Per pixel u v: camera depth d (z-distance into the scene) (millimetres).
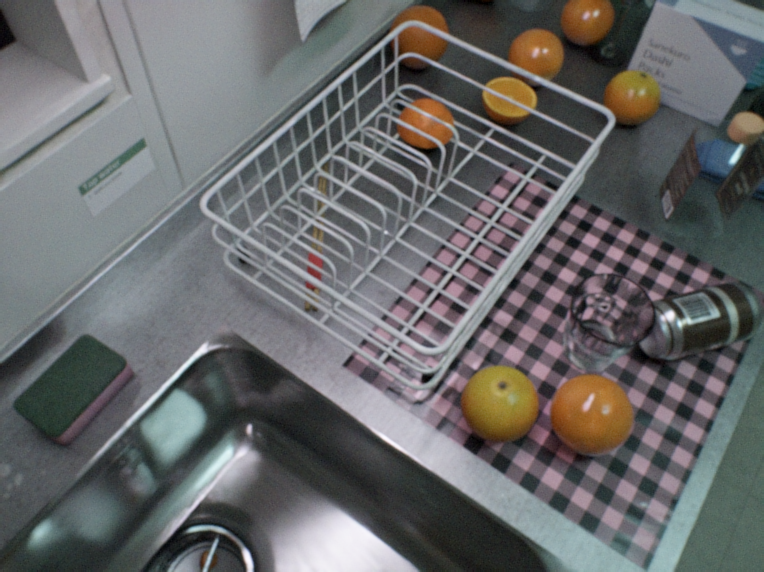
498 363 713
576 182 766
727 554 1431
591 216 831
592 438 608
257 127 820
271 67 780
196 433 788
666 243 812
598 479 648
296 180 847
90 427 658
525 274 778
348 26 875
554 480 645
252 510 804
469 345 724
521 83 910
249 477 826
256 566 776
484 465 652
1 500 616
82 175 620
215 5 651
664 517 630
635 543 616
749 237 824
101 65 579
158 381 688
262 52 751
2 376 651
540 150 860
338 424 702
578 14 963
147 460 721
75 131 593
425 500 700
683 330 672
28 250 612
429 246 797
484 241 775
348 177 853
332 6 721
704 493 645
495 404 613
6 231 580
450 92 949
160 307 737
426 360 712
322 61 866
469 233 781
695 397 700
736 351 732
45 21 539
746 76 858
